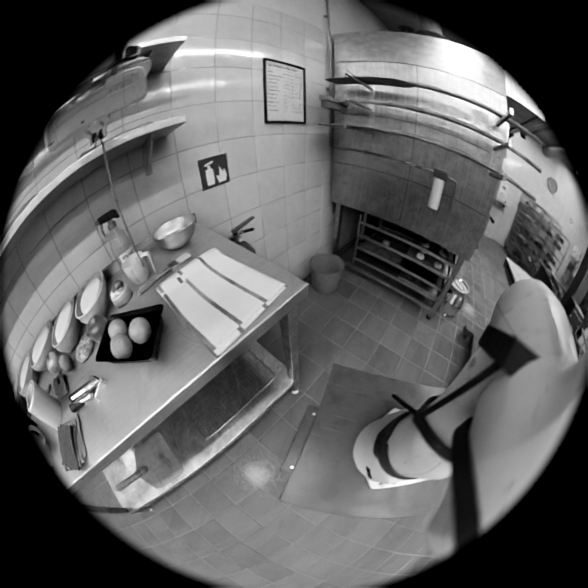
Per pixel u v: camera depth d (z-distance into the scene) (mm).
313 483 244
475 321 1373
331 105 731
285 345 672
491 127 337
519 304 80
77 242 339
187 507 466
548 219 1207
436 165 772
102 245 446
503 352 71
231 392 854
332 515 523
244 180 851
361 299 1621
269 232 1183
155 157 461
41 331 200
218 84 421
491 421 51
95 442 139
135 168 420
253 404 817
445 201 866
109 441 159
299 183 1157
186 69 270
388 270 1897
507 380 58
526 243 2015
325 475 256
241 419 759
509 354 63
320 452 293
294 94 695
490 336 103
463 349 1189
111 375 266
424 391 361
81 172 190
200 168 640
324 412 355
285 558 272
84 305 325
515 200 1898
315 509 200
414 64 356
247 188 892
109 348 296
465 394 115
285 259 1449
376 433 259
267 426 939
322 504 208
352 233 2210
